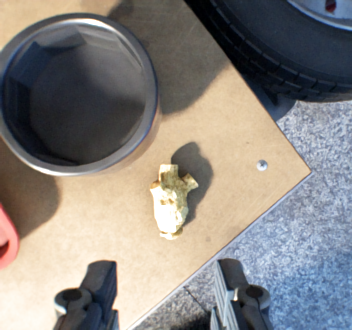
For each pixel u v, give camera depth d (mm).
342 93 525
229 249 1189
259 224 1212
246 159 300
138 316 282
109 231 276
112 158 199
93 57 231
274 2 456
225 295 132
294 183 311
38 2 260
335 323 1281
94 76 231
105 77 233
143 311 282
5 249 249
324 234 1267
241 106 299
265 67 495
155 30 282
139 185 281
